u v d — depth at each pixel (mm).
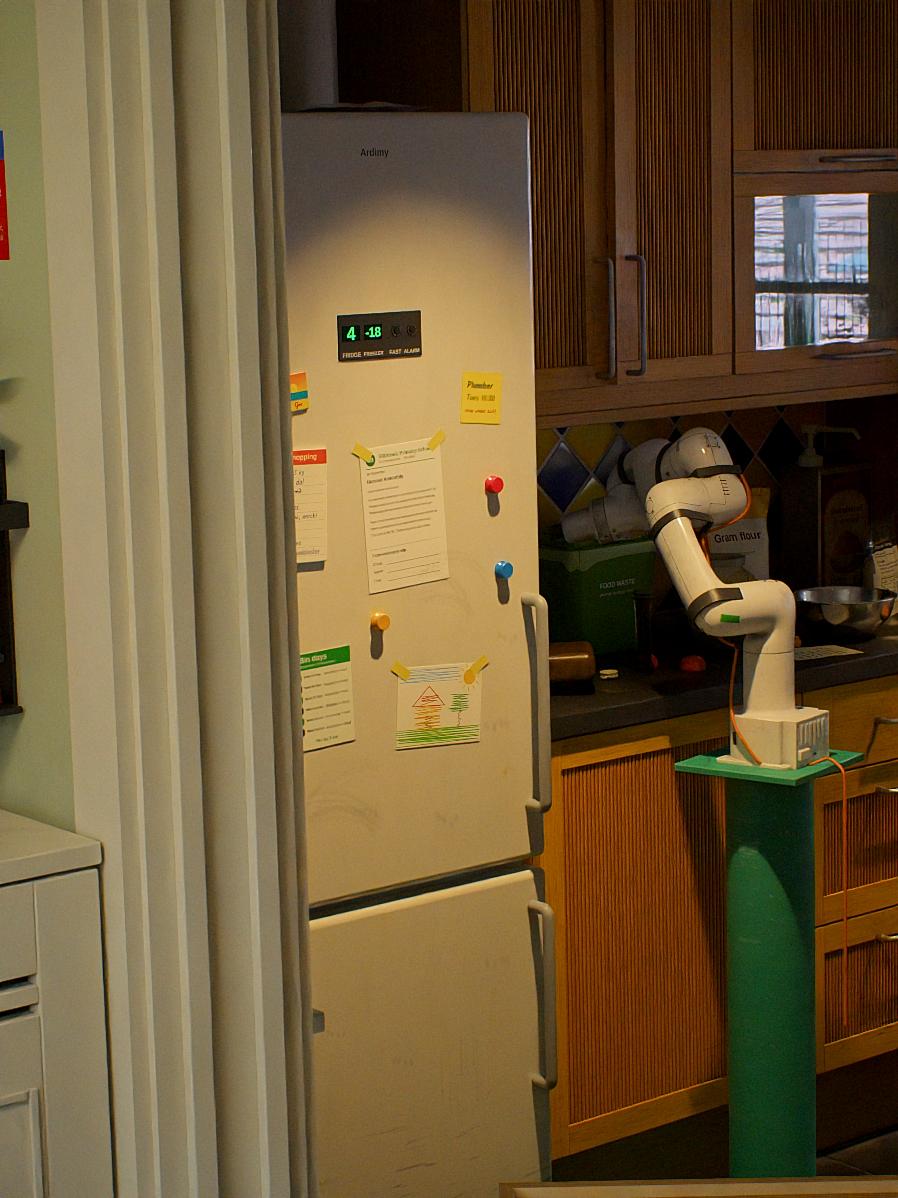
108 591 1992
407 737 3920
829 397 4854
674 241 4546
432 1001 4004
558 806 4237
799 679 4538
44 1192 2038
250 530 2041
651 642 4851
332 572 3803
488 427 3957
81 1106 2051
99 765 2032
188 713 2022
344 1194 3935
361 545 3831
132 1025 2044
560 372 4418
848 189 4803
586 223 4420
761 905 4152
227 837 2072
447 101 4260
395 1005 3959
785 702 4136
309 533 3763
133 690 2011
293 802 2108
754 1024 4187
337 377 3773
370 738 3878
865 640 4812
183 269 1993
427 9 4273
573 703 4298
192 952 2048
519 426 3994
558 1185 2307
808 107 4724
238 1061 2101
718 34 4560
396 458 3853
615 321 4461
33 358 2071
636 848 4363
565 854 4265
